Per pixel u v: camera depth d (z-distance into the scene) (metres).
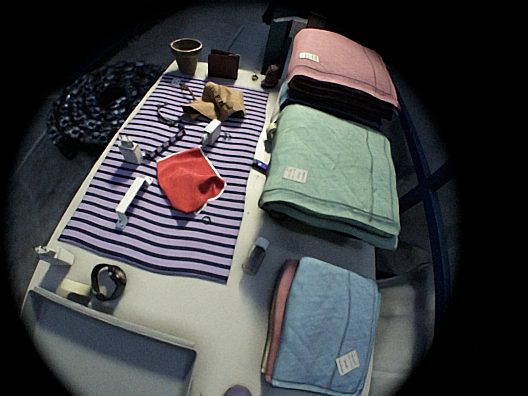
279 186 0.358
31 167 1.516
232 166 0.545
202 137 0.527
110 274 0.366
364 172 0.387
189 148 0.557
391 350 0.656
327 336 0.320
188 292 0.411
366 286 0.363
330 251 0.477
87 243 0.426
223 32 2.778
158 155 0.539
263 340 0.388
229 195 0.507
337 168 0.384
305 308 0.327
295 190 0.355
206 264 0.433
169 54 2.360
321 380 0.300
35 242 1.274
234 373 0.360
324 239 0.488
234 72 0.694
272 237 0.477
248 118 0.630
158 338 0.329
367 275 0.461
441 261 0.480
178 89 0.664
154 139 0.560
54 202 1.410
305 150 0.388
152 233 0.450
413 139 0.681
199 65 0.745
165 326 0.381
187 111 0.610
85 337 0.352
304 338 0.313
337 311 0.334
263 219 0.494
